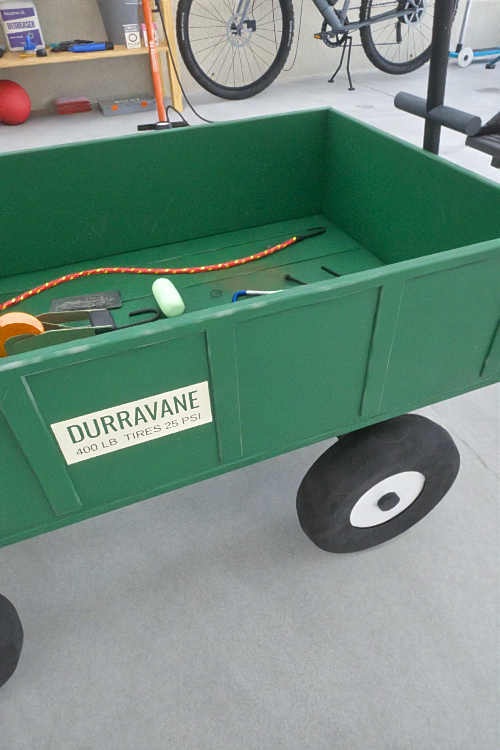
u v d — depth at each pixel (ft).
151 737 1.940
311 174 2.940
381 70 10.540
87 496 1.489
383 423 2.065
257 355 1.389
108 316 2.145
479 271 1.514
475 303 1.603
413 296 1.475
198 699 2.032
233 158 2.709
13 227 2.512
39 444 1.285
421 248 2.301
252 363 1.401
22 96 8.629
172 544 2.564
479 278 1.534
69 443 1.332
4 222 2.482
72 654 2.179
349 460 1.998
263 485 2.823
